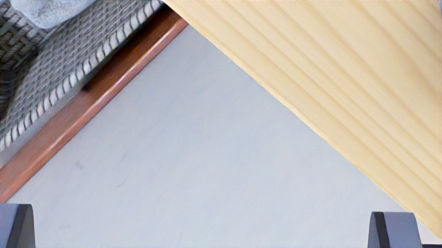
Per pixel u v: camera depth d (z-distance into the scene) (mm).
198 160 1225
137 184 1322
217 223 1083
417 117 726
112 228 1291
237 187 1102
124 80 1614
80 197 1453
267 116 1158
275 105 1161
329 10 693
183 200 1184
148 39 1629
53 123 1733
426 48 704
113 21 1535
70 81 1517
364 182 918
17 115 1583
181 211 1170
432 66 710
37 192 1617
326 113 724
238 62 709
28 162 1697
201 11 693
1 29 1691
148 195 1272
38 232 1492
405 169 743
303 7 692
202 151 1233
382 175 745
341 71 711
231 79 1309
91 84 1710
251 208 1047
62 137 1655
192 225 1125
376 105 722
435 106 722
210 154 1210
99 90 1653
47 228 1474
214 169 1175
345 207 915
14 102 1633
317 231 925
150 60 1601
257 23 697
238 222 1049
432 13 694
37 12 1645
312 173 999
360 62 709
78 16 1671
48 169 1650
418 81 715
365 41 702
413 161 740
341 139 733
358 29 699
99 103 1631
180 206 1180
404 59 708
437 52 706
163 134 1366
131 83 1610
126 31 1485
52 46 1671
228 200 1098
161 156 1321
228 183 1124
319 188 971
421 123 728
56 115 1750
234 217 1063
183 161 1257
